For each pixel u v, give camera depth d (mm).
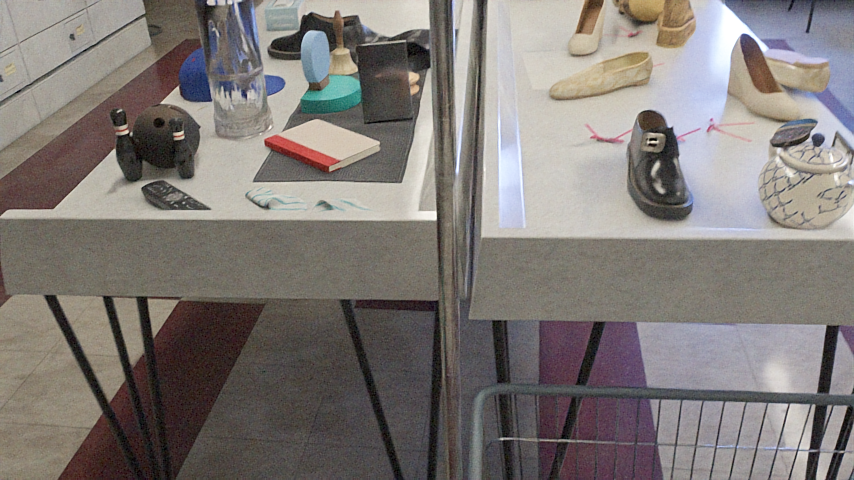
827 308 1150
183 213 1246
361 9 2618
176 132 1487
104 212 1259
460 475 944
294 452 2032
